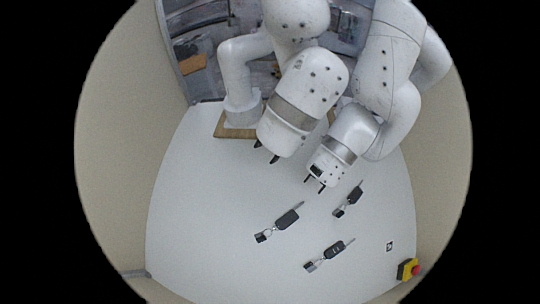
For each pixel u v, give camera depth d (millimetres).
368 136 181
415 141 327
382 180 353
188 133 458
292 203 332
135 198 233
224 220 302
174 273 180
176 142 435
